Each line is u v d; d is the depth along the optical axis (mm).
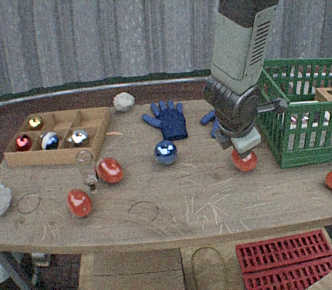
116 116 949
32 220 562
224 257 1338
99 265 1045
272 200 683
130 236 572
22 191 629
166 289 1003
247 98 483
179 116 927
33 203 604
